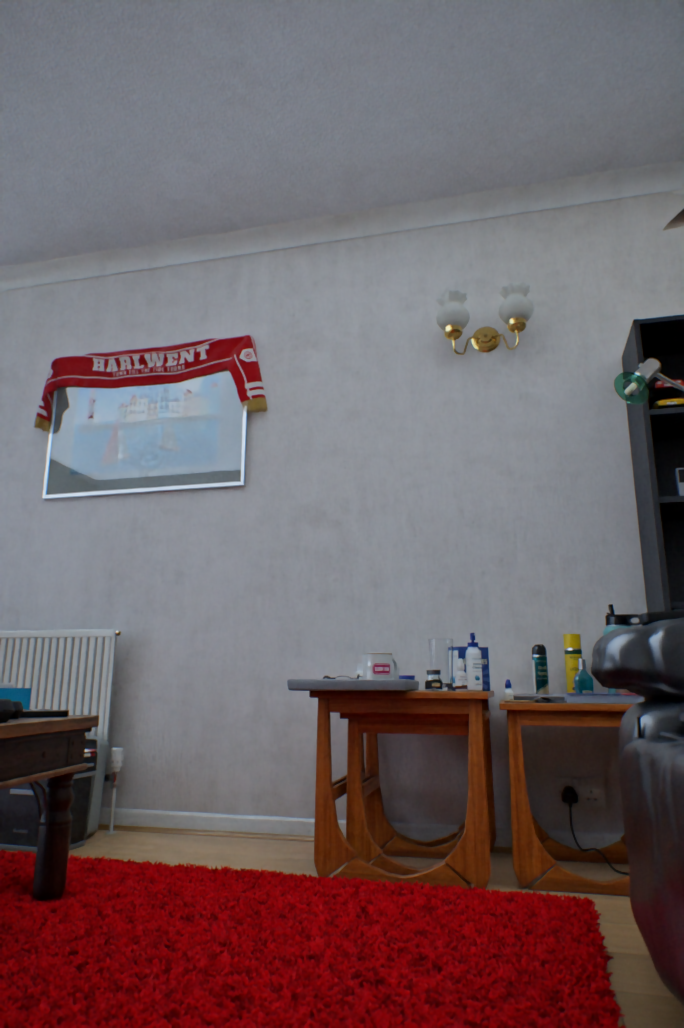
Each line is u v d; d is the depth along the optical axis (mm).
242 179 2678
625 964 1330
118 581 2796
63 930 1405
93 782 2419
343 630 2529
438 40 2097
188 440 2855
